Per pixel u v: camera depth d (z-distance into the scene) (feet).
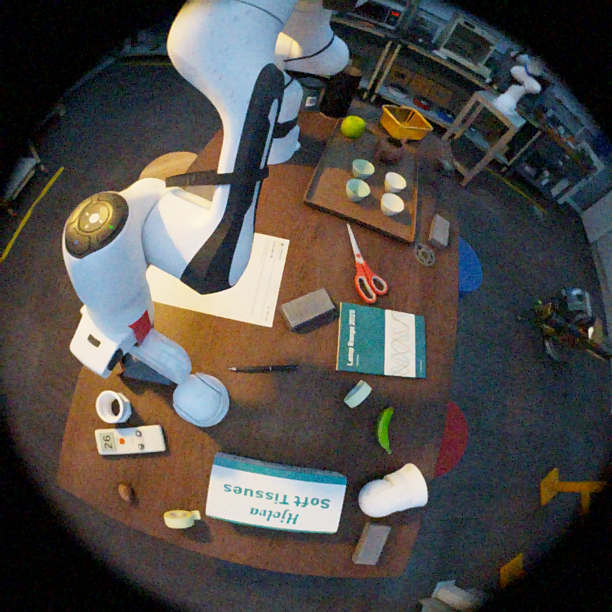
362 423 1.905
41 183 4.099
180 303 1.866
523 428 5.039
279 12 0.540
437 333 2.289
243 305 1.975
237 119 0.704
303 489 1.458
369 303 2.219
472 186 7.233
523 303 6.200
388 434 1.919
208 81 0.618
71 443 1.328
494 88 5.664
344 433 1.854
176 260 0.919
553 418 5.368
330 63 1.533
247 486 1.393
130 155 4.884
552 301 5.071
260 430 1.734
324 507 1.444
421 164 3.029
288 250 2.200
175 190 0.945
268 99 0.692
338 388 1.948
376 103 7.598
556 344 5.735
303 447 1.761
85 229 0.626
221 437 1.658
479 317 5.612
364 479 1.772
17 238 3.610
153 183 0.914
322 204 2.414
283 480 1.452
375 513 1.498
